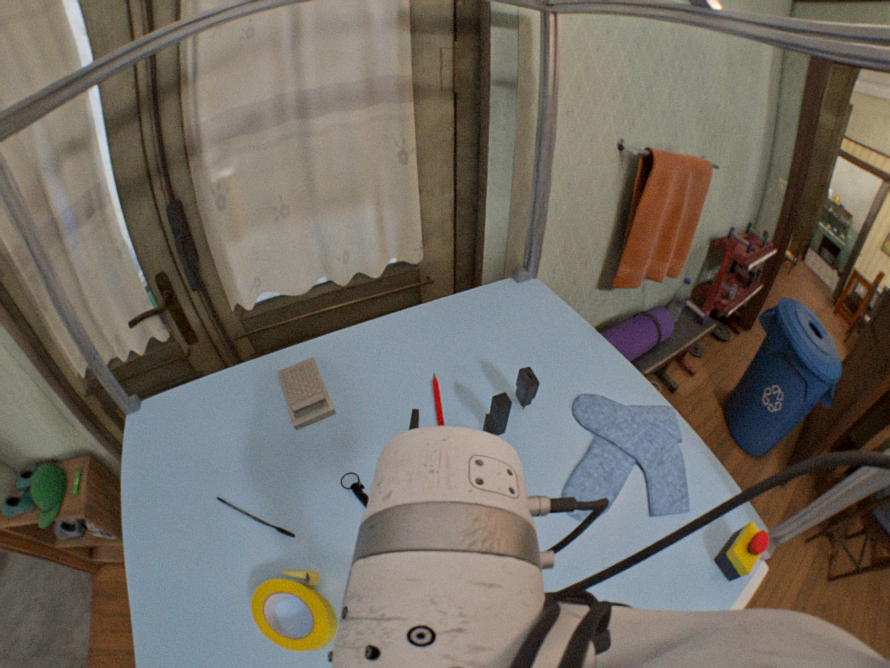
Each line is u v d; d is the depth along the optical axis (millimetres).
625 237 935
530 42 501
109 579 542
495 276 888
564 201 817
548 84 497
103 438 612
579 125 681
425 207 731
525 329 681
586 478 434
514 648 62
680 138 822
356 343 653
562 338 660
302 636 254
